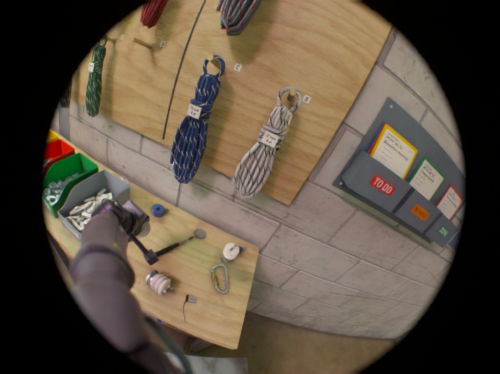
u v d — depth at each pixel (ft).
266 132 1.423
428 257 2.145
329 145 1.731
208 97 1.453
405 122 1.425
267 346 3.158
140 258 1.615
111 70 1.625
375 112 1.477
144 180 2.419
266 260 2.709
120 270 0.338
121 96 1.779
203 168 2.133
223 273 1.923
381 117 1.472
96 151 2.361
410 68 1.174
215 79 1.371
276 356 3.005
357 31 1.111
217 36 1.354
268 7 1.158
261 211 2.275
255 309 3.636
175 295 1.491
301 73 1.407
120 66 1.592
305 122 1.607
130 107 1.833
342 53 1.246
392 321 3.294
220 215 2.436
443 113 1.251
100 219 0.523
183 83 1.619
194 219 2.400
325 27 1.163
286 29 1.239
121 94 1.766
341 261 2.457
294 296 3.103
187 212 2.537
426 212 1.558
